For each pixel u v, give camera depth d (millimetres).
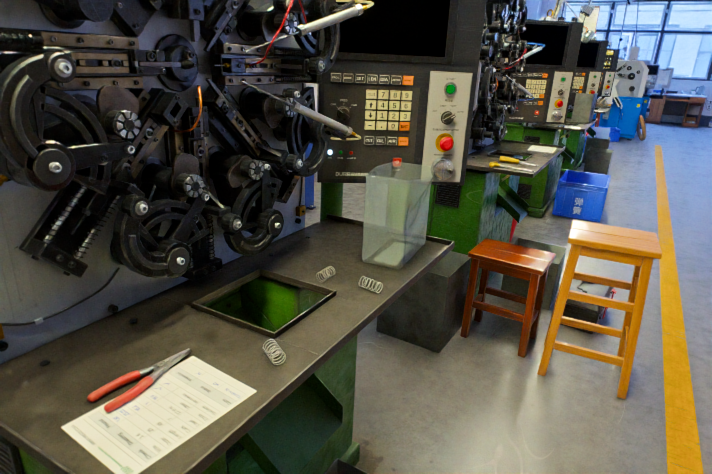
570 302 2501
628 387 2086
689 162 7431
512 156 2869
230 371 777
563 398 1998
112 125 733
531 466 1651
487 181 2437
